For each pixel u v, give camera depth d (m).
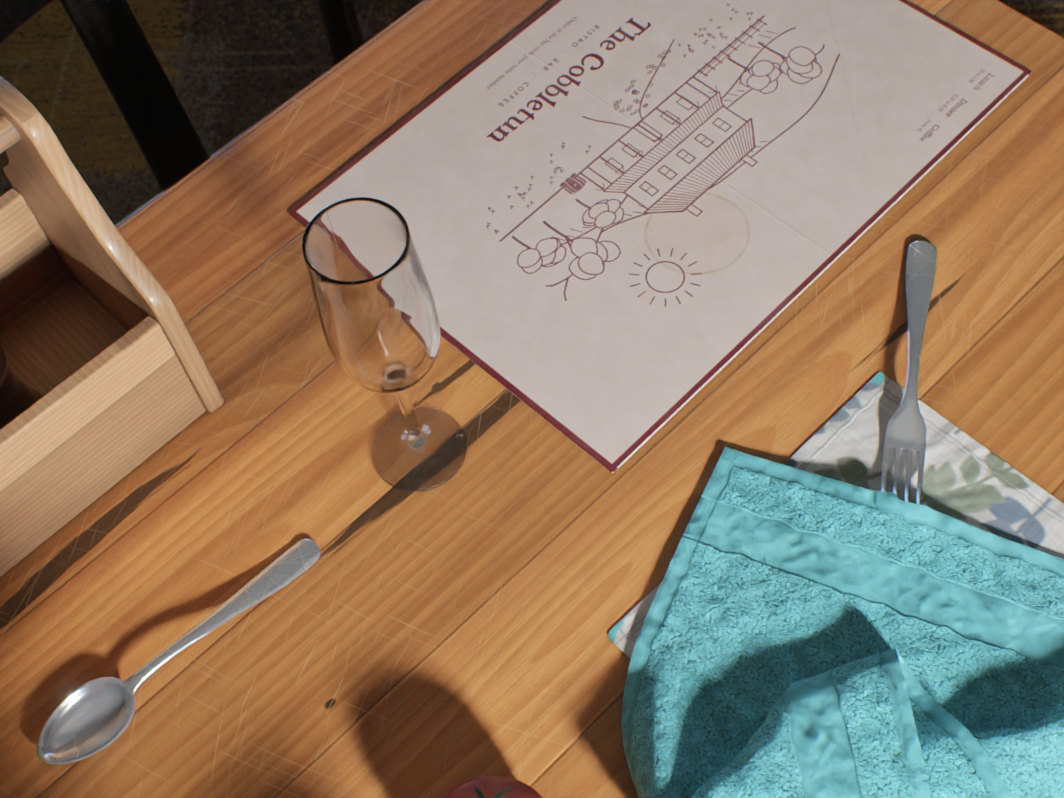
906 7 1.038
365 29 2.085
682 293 0.930
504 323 0.928
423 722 0.803
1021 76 0.999
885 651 0.799
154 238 0.985
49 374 0.919
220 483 0.887
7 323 0.937
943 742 0.753
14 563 0.865
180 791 0.793
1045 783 0.747
